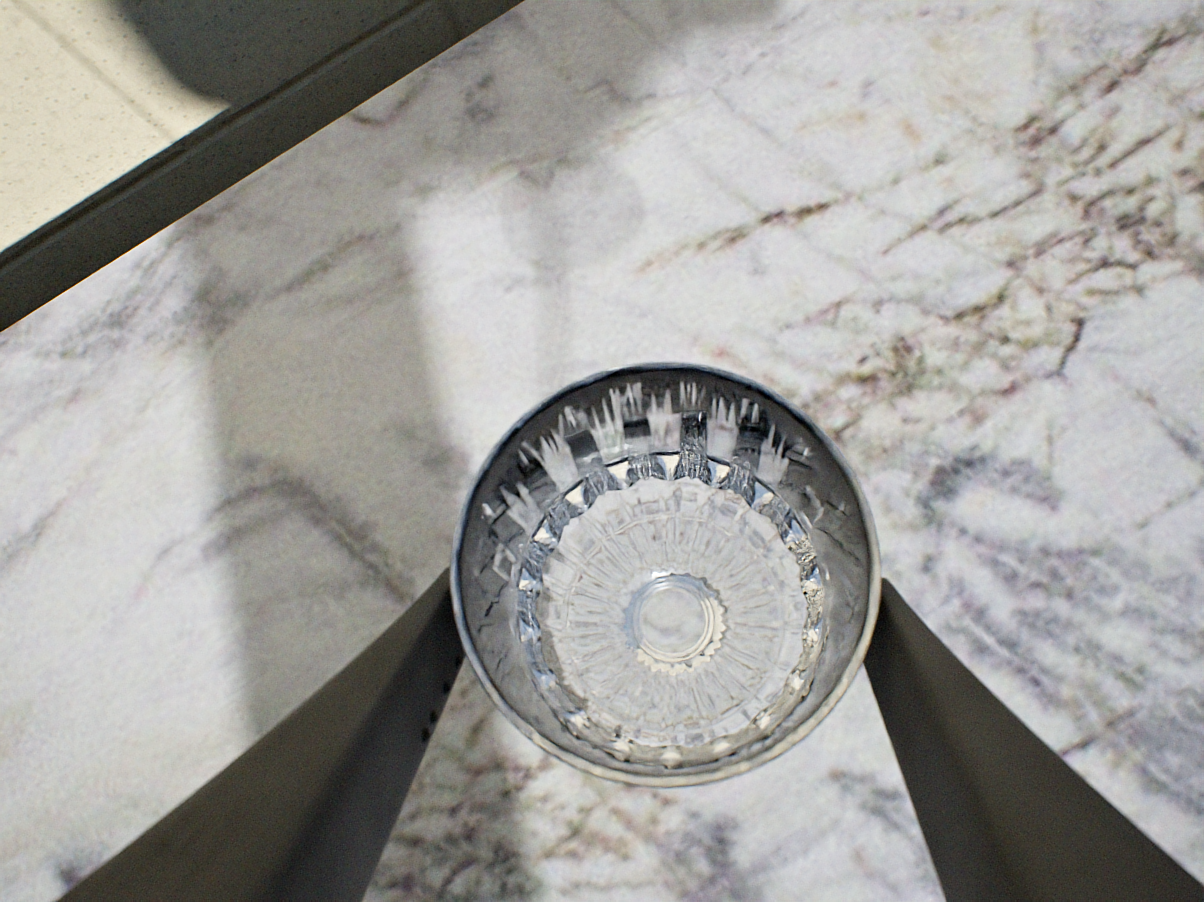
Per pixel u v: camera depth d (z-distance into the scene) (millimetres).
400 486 464
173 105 589
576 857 427
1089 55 470
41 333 497
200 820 107
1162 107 462
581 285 474
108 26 514
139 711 457
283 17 577
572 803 431
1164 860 100
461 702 443
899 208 465
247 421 477
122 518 475
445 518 459
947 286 456
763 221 471
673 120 484
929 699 135
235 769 117
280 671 454
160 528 472
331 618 456
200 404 481
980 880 109
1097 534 430
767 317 462
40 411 489
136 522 474
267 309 487
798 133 477
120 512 475
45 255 641
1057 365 445
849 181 470
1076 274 452
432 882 431
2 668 467
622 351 466
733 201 474
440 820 435
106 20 510
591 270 474
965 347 450
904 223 464
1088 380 442
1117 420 438
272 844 104
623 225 477
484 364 471
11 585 474
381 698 135
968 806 115
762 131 479
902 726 148
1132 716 416
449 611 170
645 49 493
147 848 103
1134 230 453
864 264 462
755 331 461
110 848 447
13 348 497
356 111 502
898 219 464
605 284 473
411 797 438
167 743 453
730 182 476
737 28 490
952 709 130
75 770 455
